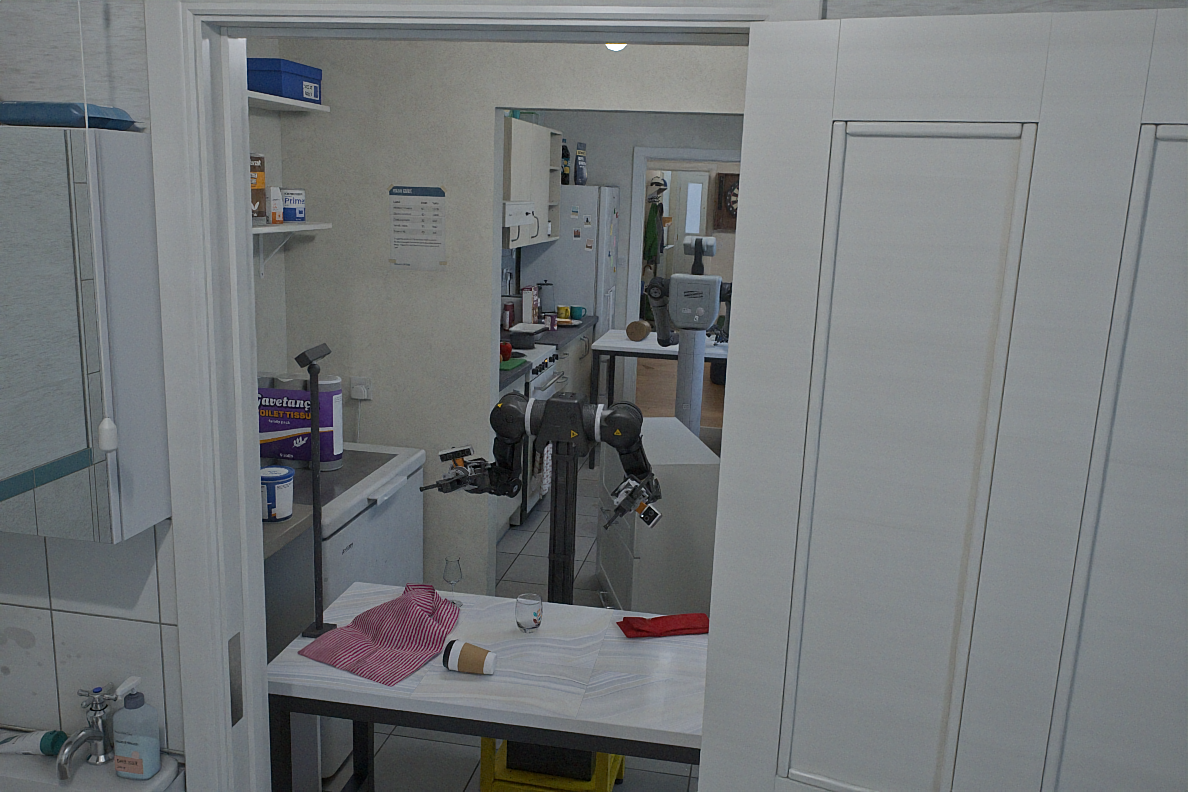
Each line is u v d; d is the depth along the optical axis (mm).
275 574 2684
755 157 1200
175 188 1399
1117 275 1060
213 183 1422
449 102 3350
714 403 8341
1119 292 1064
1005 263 1110
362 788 2553
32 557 1583
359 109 3412
